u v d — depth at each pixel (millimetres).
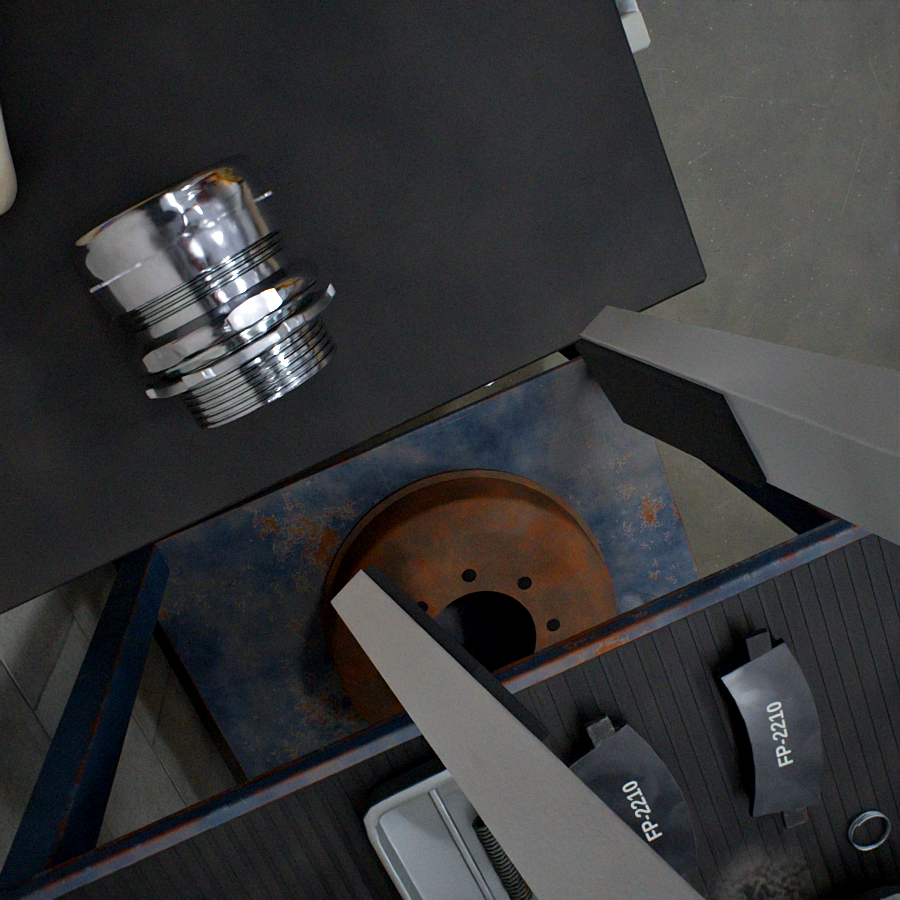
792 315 1423
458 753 121
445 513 1030
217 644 1117
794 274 1406
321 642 1137
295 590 1114
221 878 599
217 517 1074
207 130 300
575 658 580
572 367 1092
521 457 1113
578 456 1124
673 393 146
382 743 575
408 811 603
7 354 309
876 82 1346
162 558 1074
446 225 320
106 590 1298
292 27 296
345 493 1091
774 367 135
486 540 1033
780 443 137
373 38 301
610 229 330
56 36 287
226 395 269
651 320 155
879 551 610
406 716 583
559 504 1118
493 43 307
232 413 272
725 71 1308
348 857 610
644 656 603
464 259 324
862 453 121
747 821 653
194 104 298
